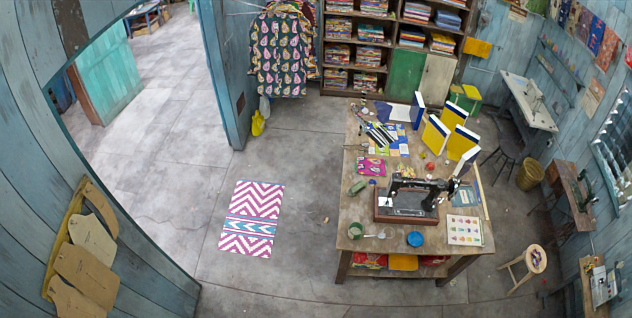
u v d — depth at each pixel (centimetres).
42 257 58.3
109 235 107.1
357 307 215.6
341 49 327.6
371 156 202.6
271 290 223.4
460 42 293.2
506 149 270.0
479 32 299.6
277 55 251.5
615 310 101.3
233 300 215.3
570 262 203.0
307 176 298.6
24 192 51.5
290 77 271.2
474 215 172.5
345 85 369.2
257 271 233.6
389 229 167.3
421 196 174.5
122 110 371.8
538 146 302.5
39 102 56.2
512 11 261.3
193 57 460.9
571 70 209.1
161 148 320.0
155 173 295.5
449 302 214.2
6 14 22.1
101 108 326.4
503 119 372.6
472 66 344.2
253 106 339.6
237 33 249.4
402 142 212.0
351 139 212.5
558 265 222.4
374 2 272.2
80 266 78.9
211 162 307.4
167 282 163.5
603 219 160.1
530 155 322.6
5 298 29.0
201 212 267.4
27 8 32.9
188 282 195.7
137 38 560.9
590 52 165.7
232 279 227.3
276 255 244.0
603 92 160.4
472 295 216.1
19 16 30.3
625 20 91.1
